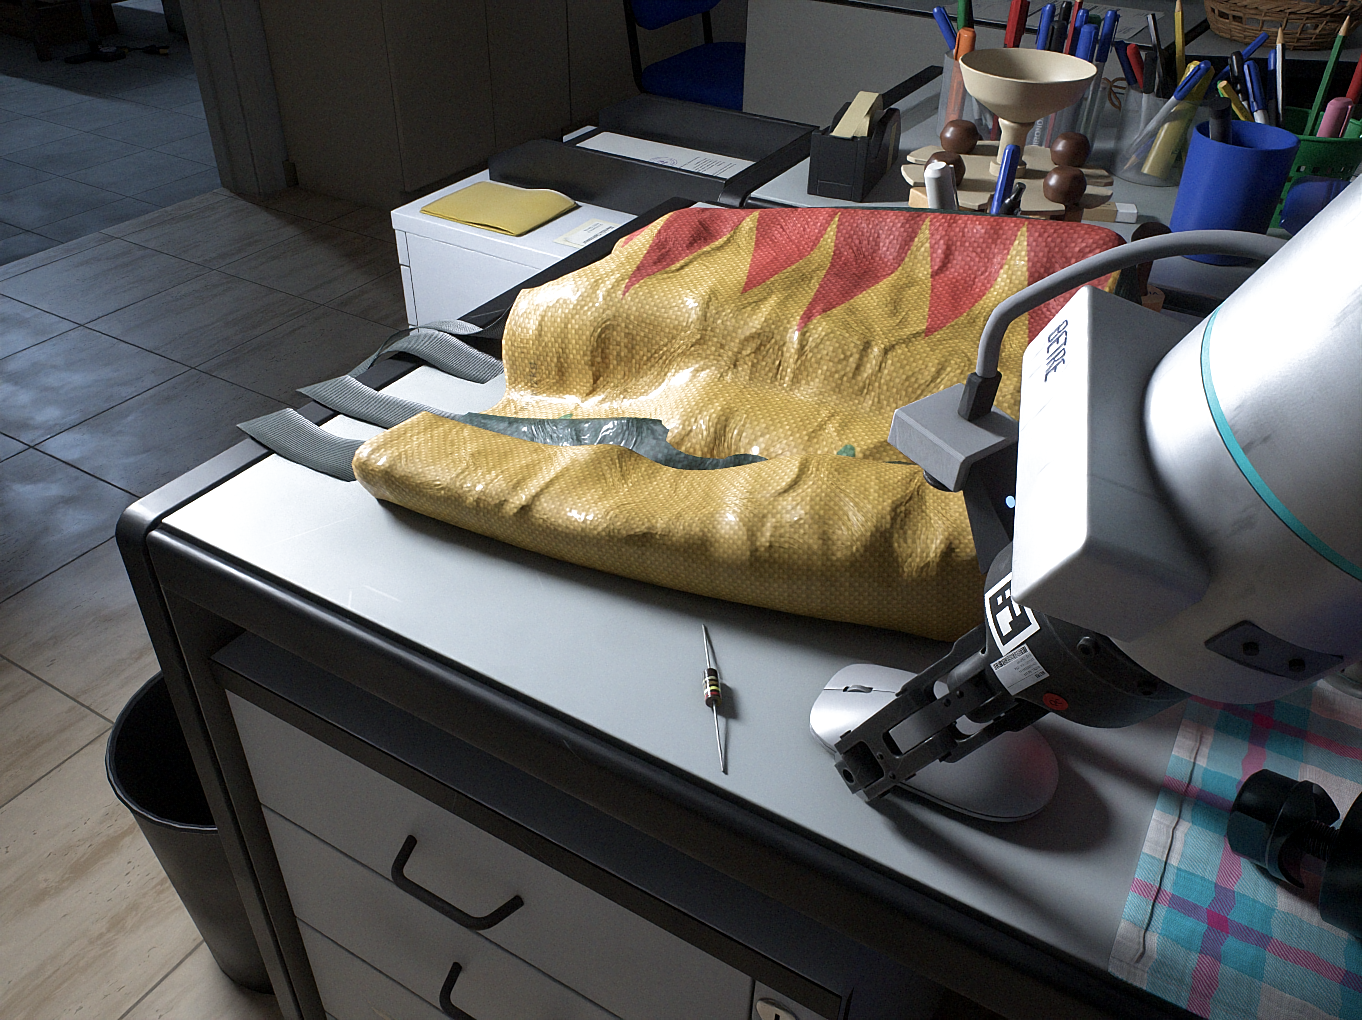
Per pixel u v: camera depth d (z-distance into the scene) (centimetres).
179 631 65.5
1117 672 33.6
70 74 405.1
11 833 132.9
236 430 208.0
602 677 52.2
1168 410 28.4
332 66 284.3
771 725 49.9
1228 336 26.9
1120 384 30.1
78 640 160.5
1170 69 159.9
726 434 60.1
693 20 387.9
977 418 39.9
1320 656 28.5
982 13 173.5
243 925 107.4
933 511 52.2
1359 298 23.1
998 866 44.0
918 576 51.2
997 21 169.8
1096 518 27.4
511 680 51.9
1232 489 26.5
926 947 42.9
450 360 76.5
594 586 57.6
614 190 133.0
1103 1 183.9
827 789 47.0
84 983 117.5
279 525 61.4
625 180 131.4
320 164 304.7
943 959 42.8
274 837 76.7
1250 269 93.3
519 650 53.5
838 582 52.5
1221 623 28.5
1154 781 47.7
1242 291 27.5
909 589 51.5
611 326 66.3
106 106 373.8
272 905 81.6
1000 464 38.8
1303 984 39.9
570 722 50.5
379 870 70.2
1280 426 25.0
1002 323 37.2
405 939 73.7
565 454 61.8
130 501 188.8
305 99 295.2
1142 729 50.1
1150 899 42.7
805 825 45.4
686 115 151.4
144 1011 115.1
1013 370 58.4
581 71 340.3
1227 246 33.2
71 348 233.1
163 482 193.6
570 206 133.7
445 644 53.8
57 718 148.1
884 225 68.6
